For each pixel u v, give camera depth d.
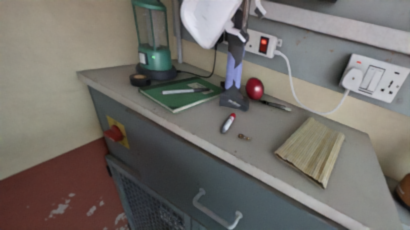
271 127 0.444
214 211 0.421
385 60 0.443
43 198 0.503
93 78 0.456
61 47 0.437
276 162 0.335
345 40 0.463
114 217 0.754
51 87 0.444
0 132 0.392
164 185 0.486
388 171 0.563
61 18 0.421
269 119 0.478
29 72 0.402
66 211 0.570
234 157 0.325
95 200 0.650
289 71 0.535
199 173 0.385
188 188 0.433
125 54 0.581
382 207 0.297
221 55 0.666
